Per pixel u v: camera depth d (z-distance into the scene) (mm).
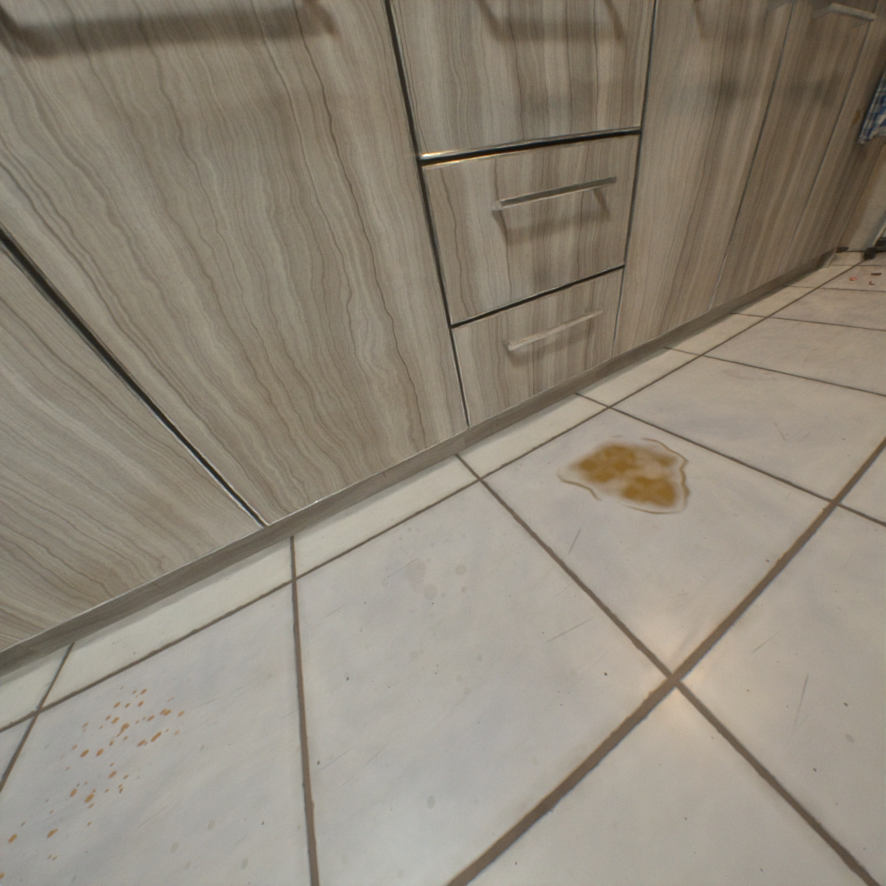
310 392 432
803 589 331
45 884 250
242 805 282
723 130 567
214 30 246
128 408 341
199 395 369
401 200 373
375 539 531
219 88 263
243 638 428
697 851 208
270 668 387
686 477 499
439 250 424
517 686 321
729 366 743
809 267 1171
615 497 497
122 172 260
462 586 429
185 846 263
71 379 306
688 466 516
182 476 402
